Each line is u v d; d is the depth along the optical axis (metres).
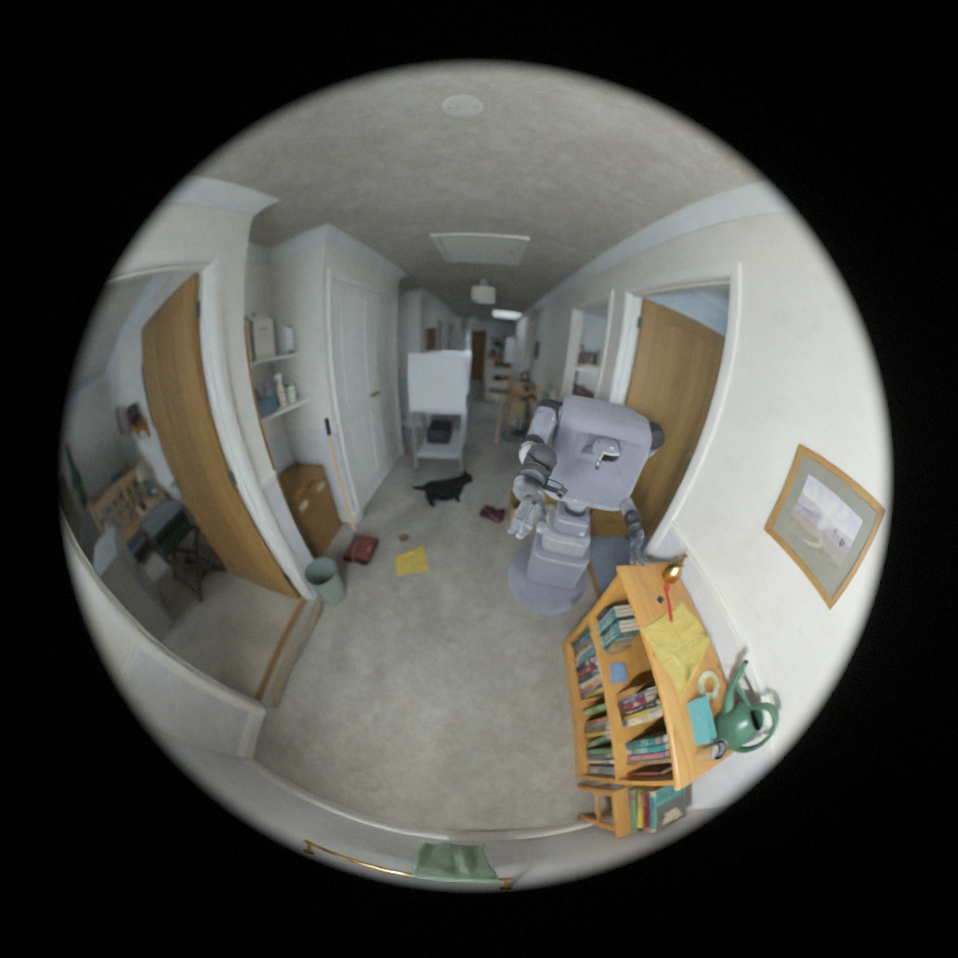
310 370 1.360
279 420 1.522
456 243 1.346
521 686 1.003
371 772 0.497
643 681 0.649
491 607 1.460
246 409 0.784
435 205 0.789
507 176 0.515
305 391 1.439
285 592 1.262
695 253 0.470
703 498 0.686
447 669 1.083
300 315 1.152
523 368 5.436
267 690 0.697
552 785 0.475
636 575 0.766
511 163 0.418
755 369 0.395
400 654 1.130
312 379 1.394
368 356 1.950
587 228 0.865
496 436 3.683
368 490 2.299
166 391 0.511
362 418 2.052
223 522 0.940
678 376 1.274
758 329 0.331
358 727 0.706
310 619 1.139
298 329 1.202
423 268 1.993
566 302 2.295
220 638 0.816
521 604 1.484
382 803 0.345
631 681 0.664
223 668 0.657
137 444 0.872
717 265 0.382
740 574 0.444
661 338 1.170
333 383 1.478
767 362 0.336
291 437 1.634
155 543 0.634
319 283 1.049
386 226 0.980
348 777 0.433
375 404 2.271
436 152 0.351
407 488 2.584
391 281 2.010
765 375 0.357
